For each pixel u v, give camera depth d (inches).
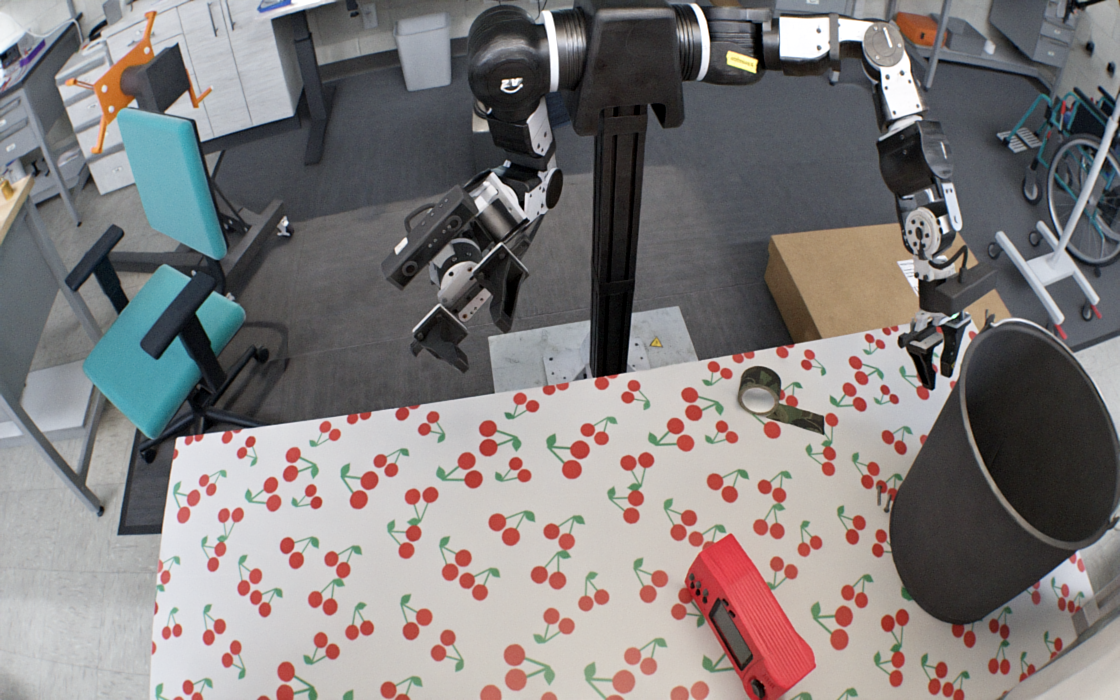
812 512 31.46
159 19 85.66
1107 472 20.57
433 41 110.90
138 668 51.99
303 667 26.84
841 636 27.15
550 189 35.74
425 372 76.73
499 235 31.90
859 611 27.83
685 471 33.37
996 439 29.59
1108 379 71.82
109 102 65.40
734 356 37.93
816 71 28.98
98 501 62.56
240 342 80.32
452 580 29.96
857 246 79.12
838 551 29.97
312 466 33.83
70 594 55.97
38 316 55.13
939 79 128.49
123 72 65.74
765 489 32.48
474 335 80.06
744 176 99.33
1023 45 118.61
